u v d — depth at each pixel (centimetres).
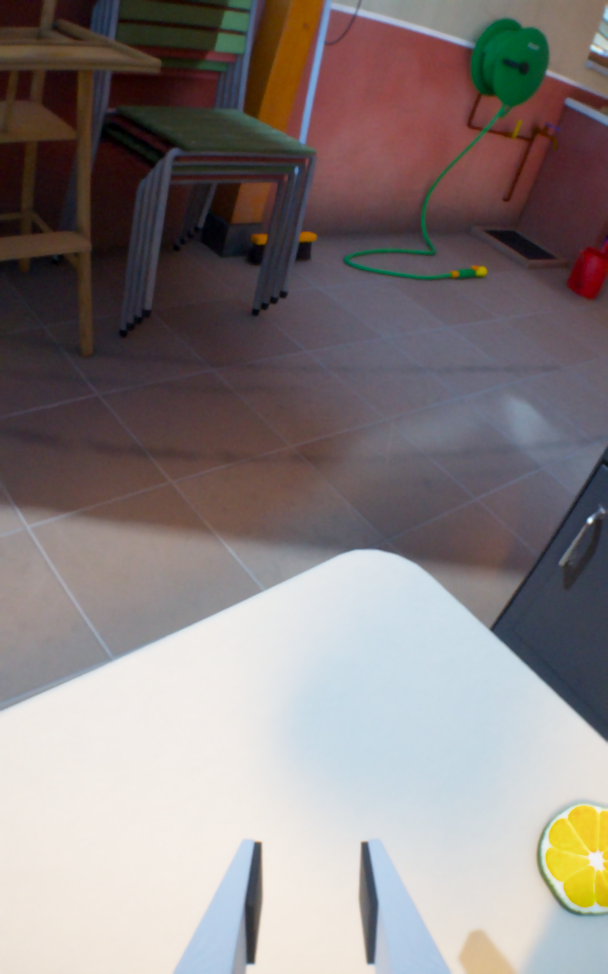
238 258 249.0
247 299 226.4
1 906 21.9
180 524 145.9
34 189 197.5
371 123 262.5
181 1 171.7
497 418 211.9
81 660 116.2
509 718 34.7
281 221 199.2
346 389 200.7
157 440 163.5
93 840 25.1
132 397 173.0
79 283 169.1
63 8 162.0
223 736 30.2
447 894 26.7
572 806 30.9
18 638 115.7
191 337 200.5
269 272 208.5
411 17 235.0
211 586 136.1
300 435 179.0
